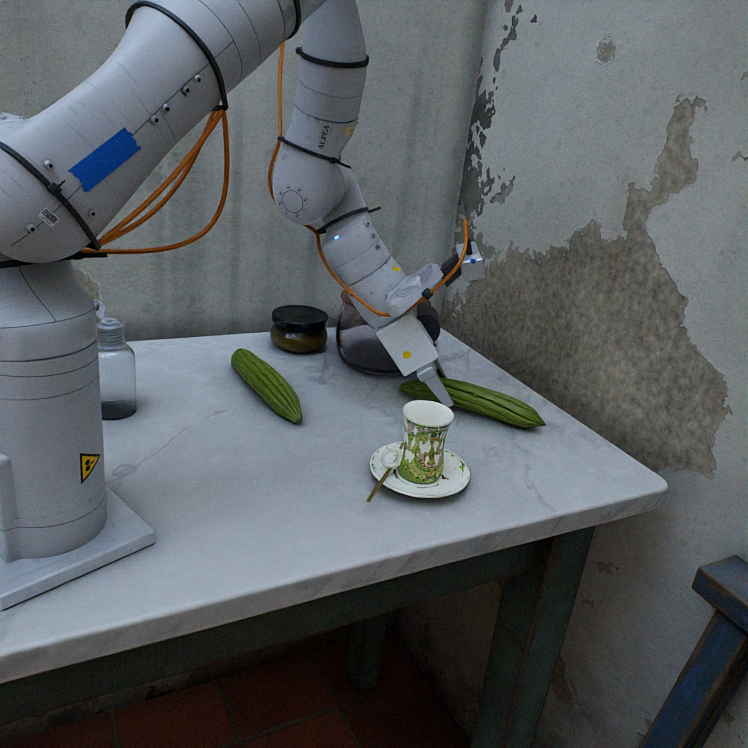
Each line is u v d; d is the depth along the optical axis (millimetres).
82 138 443
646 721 915
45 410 502
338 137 739
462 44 1078
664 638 876
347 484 715
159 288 1014
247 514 651
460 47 1078
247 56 518
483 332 1156
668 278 821
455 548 657
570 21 922
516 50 1023
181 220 989
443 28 1053
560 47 943
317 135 732
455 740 1317
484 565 791
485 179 1116
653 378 853
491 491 734
